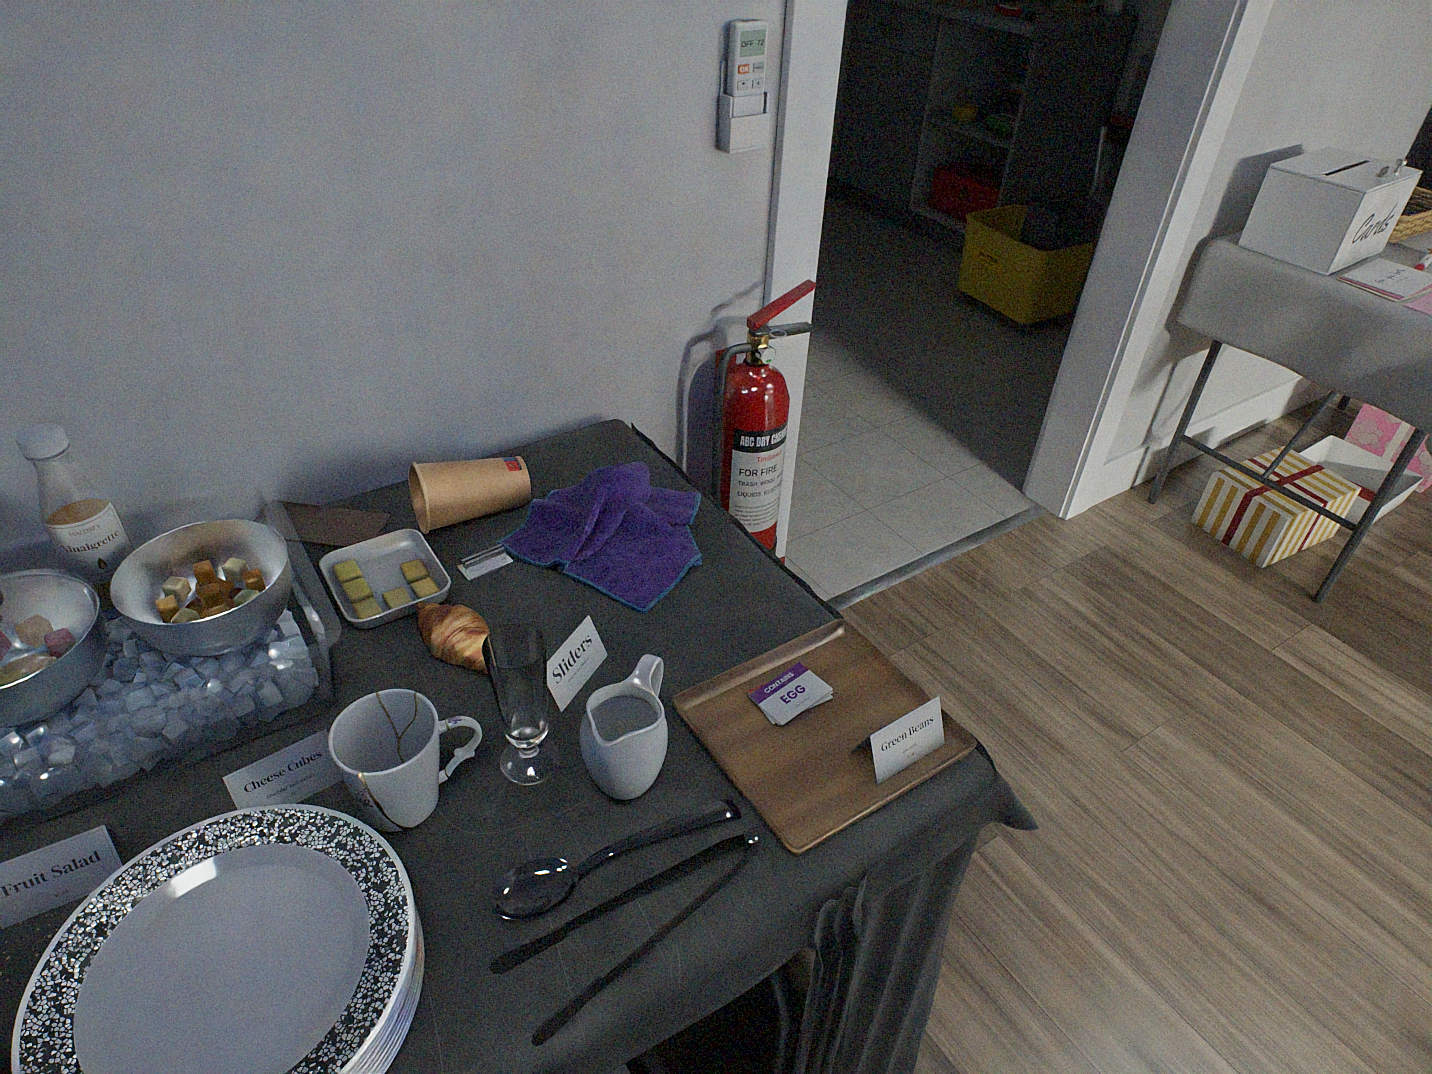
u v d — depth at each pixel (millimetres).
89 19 822
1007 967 1494
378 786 752
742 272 1399
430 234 1099
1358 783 1810
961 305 3518
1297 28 1859
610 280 1275
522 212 1149
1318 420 2927
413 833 810
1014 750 1844
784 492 1719
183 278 977
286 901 701
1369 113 2214
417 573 1061
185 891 705
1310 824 1731
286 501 1183
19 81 818
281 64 922
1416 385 1813
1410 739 1904
